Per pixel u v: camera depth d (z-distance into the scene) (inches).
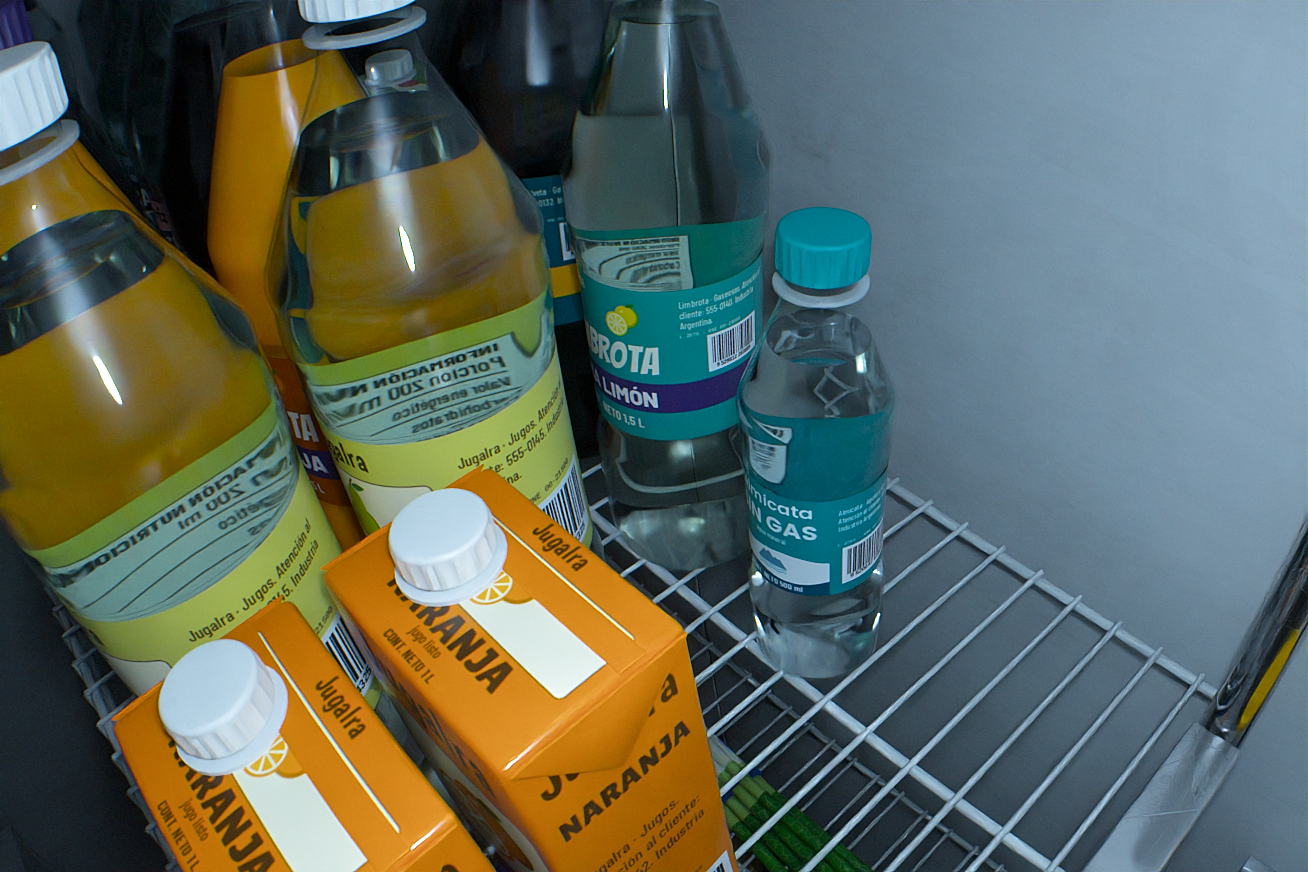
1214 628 20.80
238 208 8.29
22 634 28.08
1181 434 18.21
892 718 31.21
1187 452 18.39
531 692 7.34
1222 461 18.08
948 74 15.93
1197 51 13.49
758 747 39.95
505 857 9.94
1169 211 15.49
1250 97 13.55
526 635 7.69
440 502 7.70
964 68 15.69
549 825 7.67
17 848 27.91
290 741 6.18
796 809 28.18
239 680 5.85
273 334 9.52
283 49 8.30
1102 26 13.96
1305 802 22.59
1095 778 26.74
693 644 37.47
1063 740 26.46
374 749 6.47
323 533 8.60
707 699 40.21
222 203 8.24
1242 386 16.85
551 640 7.74
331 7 5.83
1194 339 16.79
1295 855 24.02
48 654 29.93
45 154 5.72
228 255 8.55
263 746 6.03
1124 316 17.27
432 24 23.34
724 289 13.60
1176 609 21.08
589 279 12.77
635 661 7.85
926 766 31.92
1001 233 17.55
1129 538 20.57
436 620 7.47
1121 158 15.32
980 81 15.70
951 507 23.14
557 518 11.35
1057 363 18.76
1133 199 15.70
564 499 11.41
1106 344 17.87
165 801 5.40
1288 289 15.25
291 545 7.83
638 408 14.44
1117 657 23.11
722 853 11.41
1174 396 17.77
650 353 13.65
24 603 27.76
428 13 23.12
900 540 25.08
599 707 7.52
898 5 15.48
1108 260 16.71
